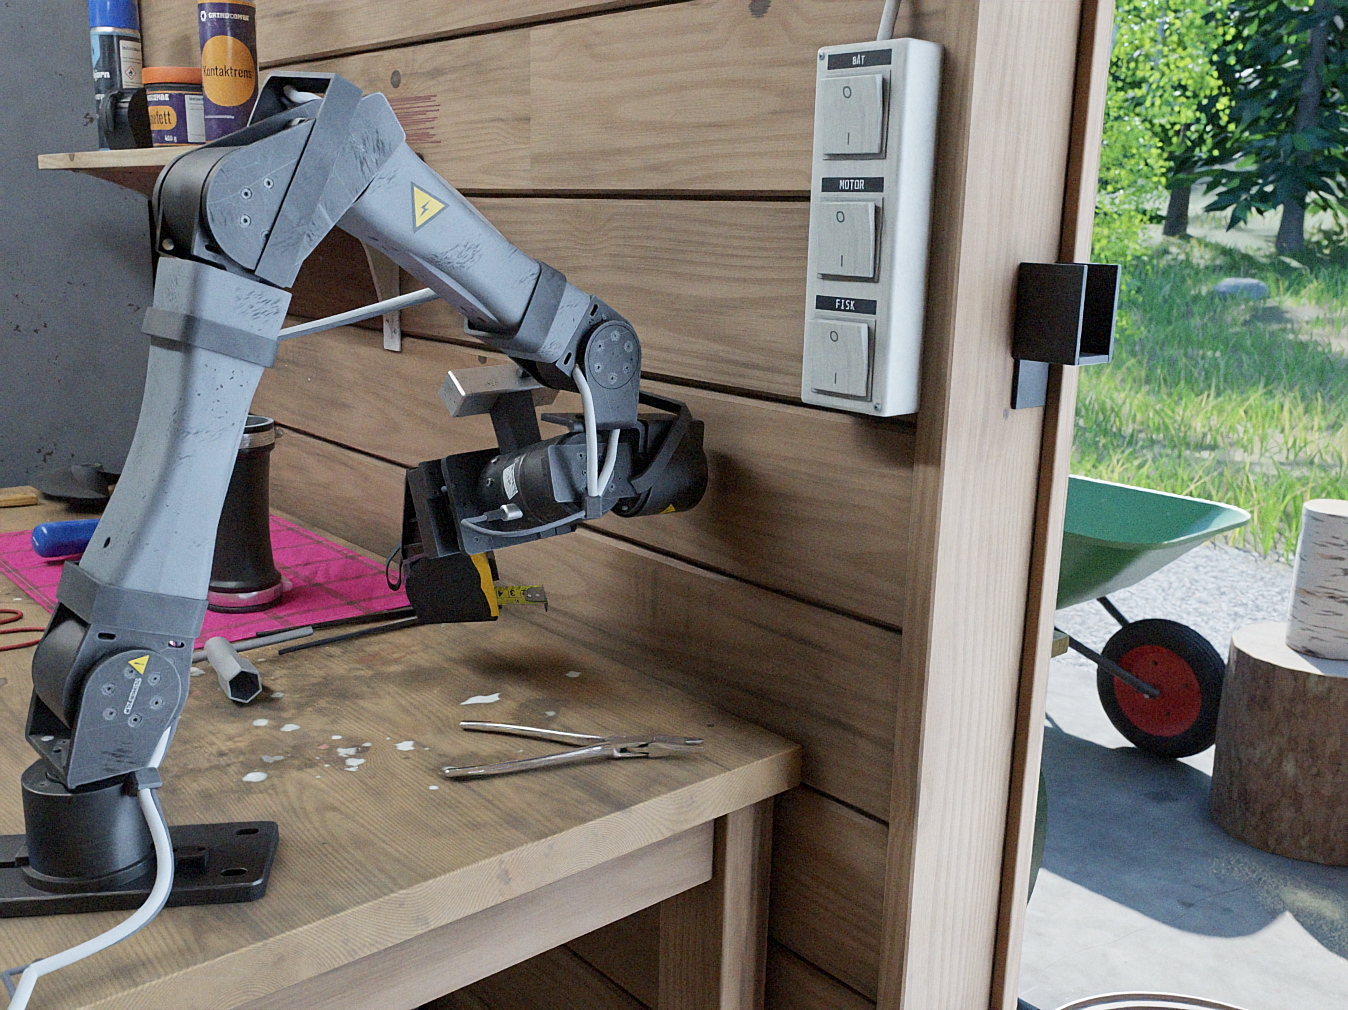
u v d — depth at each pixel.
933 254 0.766
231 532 1.138
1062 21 0.776
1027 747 0.890
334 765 0.850
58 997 0.597
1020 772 0.896
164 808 0.785
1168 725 3.000
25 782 0.670
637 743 0.870
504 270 0.769
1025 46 0.756
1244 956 2.212
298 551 1.363
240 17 1.264
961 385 0.778
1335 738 2.477
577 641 1.120
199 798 0.799
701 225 0.928
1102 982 2.127
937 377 0.776
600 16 0.989
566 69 1.025
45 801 0.659
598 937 1.157
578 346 0.821
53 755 0.672
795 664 0.913
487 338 0.808
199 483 0.667
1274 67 19.472
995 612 0.851
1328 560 2.511
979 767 0.875
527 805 0.800
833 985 0.930
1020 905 0.924
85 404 1.756
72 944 0.639
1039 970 2.156
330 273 1.390
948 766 0.849
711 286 0.928
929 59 0.734
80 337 1.735
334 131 0.673
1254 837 2.598
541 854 0.759
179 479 0.660
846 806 0.902
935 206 0.760
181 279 0.657
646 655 1.046
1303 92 19.247
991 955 0.934
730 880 0.914
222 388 0.666
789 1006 0.968
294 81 0.730
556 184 1.055
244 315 0.666
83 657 0.647
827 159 0.775
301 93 0.746
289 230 0.666
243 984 0.643
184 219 0.662
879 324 0.762
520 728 0.900
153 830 0.659
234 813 0.780
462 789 0.820
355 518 1.422
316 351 1.442
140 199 1.752
